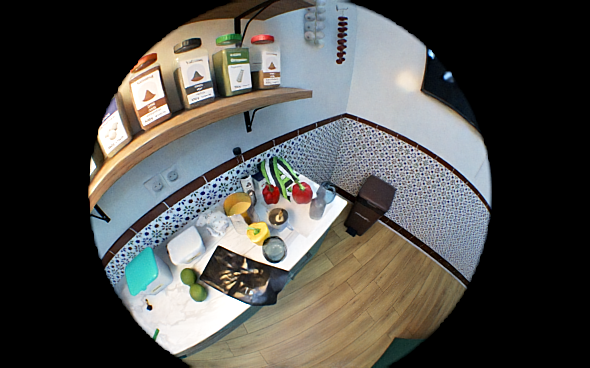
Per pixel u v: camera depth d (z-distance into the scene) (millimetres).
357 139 1243
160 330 200
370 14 329
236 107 255
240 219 453
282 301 1015
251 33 290
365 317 852
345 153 1440
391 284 1029
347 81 893
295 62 505
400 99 743
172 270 397
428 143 756
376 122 1013
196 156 458
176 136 195
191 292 311
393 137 969
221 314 321
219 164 559
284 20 303
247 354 638
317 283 1125
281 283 412
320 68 630
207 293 364
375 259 1241
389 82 719
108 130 103
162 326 219
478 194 468
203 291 336
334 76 754
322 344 723
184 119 200
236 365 528
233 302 355
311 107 789
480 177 419
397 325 708
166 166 380
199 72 208
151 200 379
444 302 647
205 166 511
